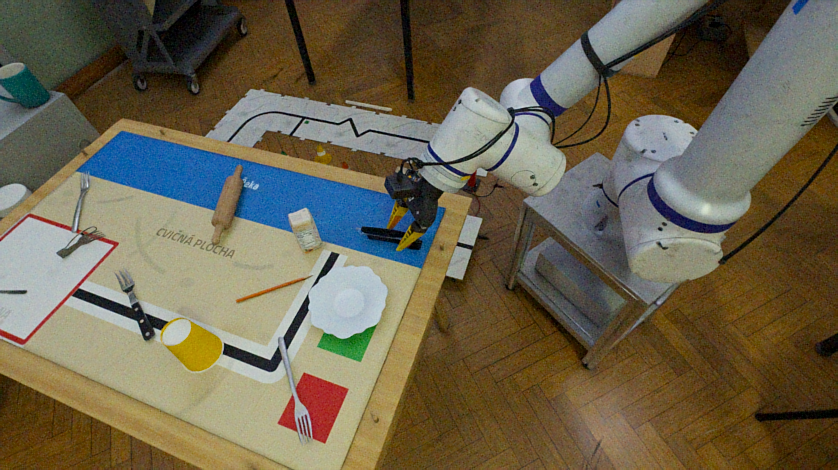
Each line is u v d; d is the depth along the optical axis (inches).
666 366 53.44
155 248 36.43
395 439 50.18
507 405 51.75
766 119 22.09
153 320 32.19
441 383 53.83
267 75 99.55
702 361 53.55
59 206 40.18
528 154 28.17
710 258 30.10
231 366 29.61
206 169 42.10
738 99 22.92
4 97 45.18
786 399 50.28
